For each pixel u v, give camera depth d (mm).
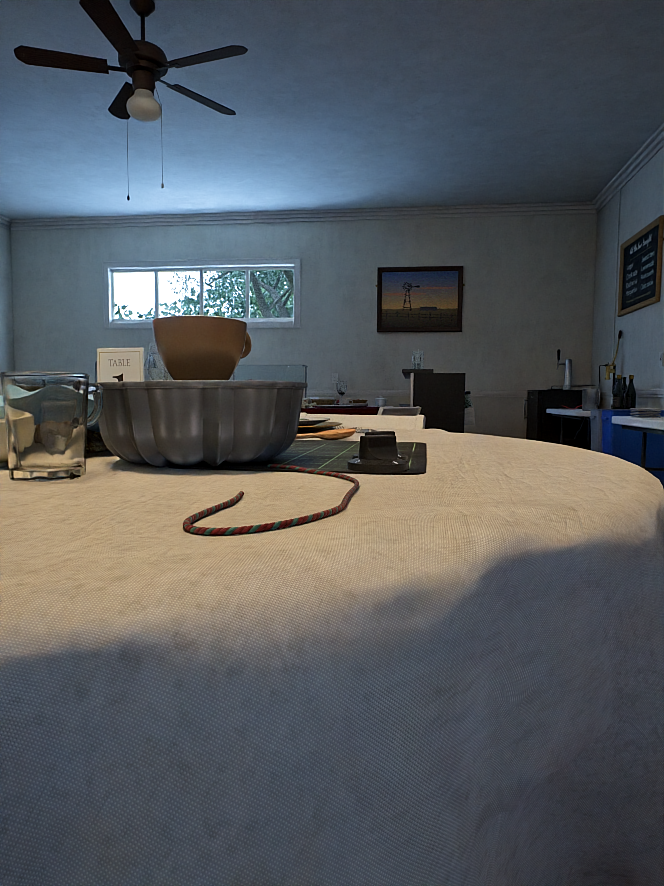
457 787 281
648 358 5210
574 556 350
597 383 6653
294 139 5146
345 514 391
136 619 219
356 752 243
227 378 730
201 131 5006
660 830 436
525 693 325
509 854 380
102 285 7566
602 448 4707
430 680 268
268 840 222
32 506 444
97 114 4718
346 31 3619
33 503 456
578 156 5457
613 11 3412
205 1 3355
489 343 7019
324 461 747
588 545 363
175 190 6452
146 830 212
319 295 7229
